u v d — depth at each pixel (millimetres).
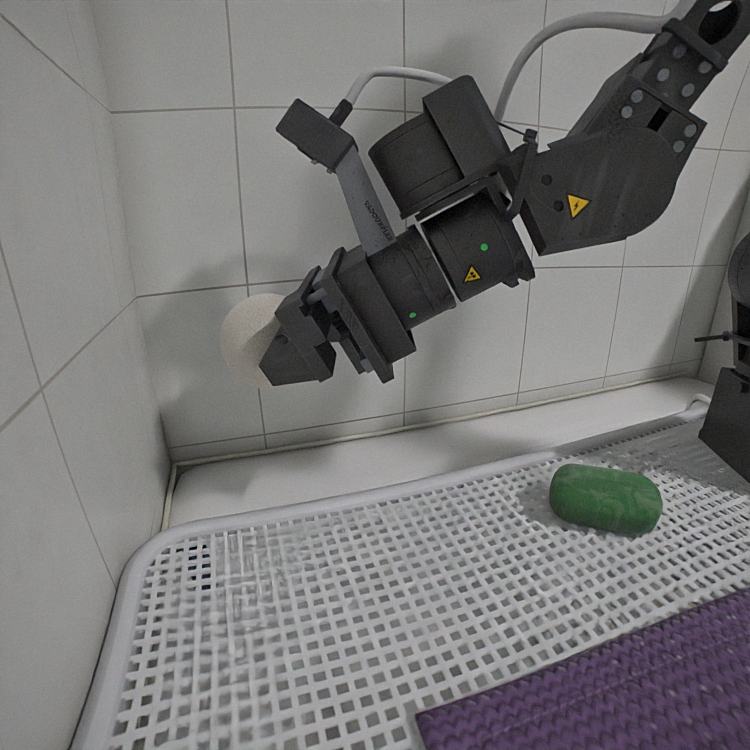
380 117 347
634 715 136
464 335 450
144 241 329
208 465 407
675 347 567
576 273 465
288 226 360
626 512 219
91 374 218
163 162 312
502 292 445
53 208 182
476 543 235
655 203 195
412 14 321
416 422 471
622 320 513
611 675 149
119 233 299
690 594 185
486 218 232
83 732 136
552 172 200
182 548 239
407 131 217
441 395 468
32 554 132
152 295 347
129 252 327
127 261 319
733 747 130
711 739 131
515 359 481
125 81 283
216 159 323
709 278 541
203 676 159
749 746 130
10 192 145
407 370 445
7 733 111
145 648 170
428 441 442
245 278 366
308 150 228
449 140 216
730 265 258
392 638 178
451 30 334
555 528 241
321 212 364
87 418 204
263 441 426
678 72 192
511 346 473
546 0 346
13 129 151
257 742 136
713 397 305
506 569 212
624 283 493
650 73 194
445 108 209
